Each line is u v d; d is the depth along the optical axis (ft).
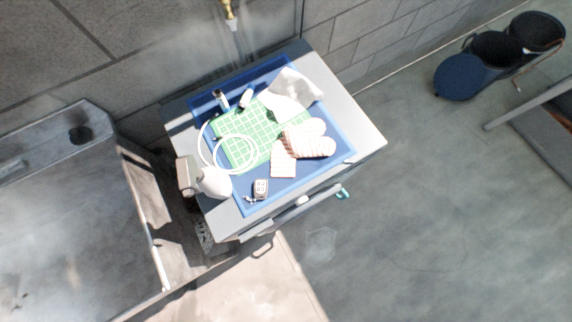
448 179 4.801
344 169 2.134
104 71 2.013
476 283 4.177
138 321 4.211
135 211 3.014
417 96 5.459
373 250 4.426
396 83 5.598
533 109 4.591
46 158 2.225
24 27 1.501
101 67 1.971
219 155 2.190
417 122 5.244
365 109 5.407
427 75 5.634
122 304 2.671
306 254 4.454
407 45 4.748
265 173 2.114
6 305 2.720
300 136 2.128
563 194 4.608
